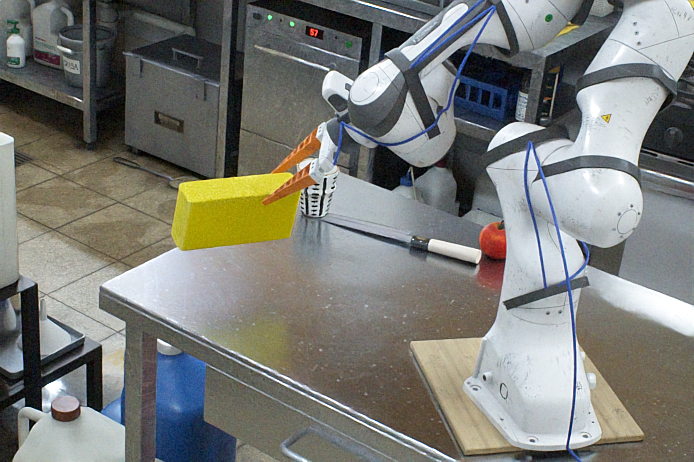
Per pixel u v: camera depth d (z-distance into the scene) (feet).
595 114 4.971
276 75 12.529
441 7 11.156
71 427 7.766
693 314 6.529
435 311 6.290
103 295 6.201
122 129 15.276
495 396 5.464
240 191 6.002
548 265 5.198
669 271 9.663
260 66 12.616
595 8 11.792
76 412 7.776
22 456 7.690
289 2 12.623
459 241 7.062
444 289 6.516
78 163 14.209
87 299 11.416
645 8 5.003
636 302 6.591
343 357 5.802
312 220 7.126
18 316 9.548
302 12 12.333
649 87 4.971
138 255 12.303
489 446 5.199
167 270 6.409
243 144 13.129
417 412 5.444
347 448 5.524
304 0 11.785
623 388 5.788
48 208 13.067
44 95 14.762
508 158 5.195
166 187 13.840
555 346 5.326
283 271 6.524
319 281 6.462
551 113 11.563
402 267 6.699
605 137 4.934
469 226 7.260
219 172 13.386
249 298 6.226
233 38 12.686
